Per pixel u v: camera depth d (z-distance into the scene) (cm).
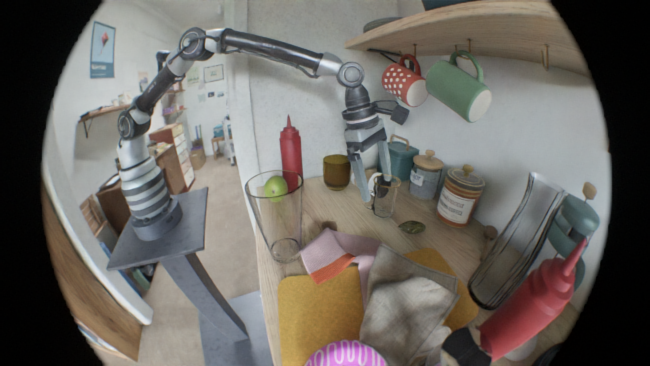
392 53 46.4
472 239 33.4
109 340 29.9
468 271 26.6
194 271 50.1
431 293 22.0
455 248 32.1
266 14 38.4
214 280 113.1
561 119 15.2
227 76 42.3
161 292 93.0
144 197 34.3
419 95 36.6
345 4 42.8
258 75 45.9
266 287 27.0
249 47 26.7
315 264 30.5
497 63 25.5
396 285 22.9
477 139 36.7
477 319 18.2
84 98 57.5
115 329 39.2
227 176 268.2
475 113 24.0
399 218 42.2
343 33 47.3
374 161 71.0
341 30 46.7
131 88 128.1
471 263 28.0
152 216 37.3
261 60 44.3
